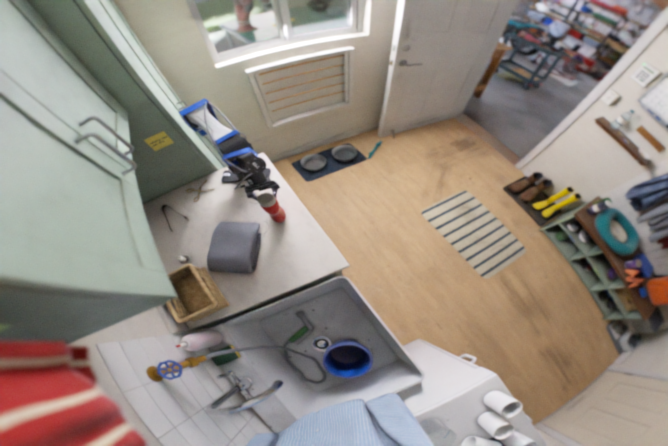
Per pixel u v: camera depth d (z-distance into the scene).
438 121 2.294
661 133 0.780
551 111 2.466
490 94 2.538
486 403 0.595
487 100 2.483
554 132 1.500
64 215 0.222
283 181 1.008
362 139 2.215
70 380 0.136
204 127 0.647
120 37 0.411
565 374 1.389
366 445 0.368
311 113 1.673
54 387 0.113
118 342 0.473
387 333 0.882
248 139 1.725
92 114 0.365
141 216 0.406
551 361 1.447
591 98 1.048
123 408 0.333
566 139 1.459
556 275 1.707
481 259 1.772
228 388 0.728
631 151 0.967
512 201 1.958
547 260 1.757
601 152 1.262
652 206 1.080
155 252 0.387
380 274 1.760
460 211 1.919
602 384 1.216
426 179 2.041
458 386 0.696
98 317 0.280
